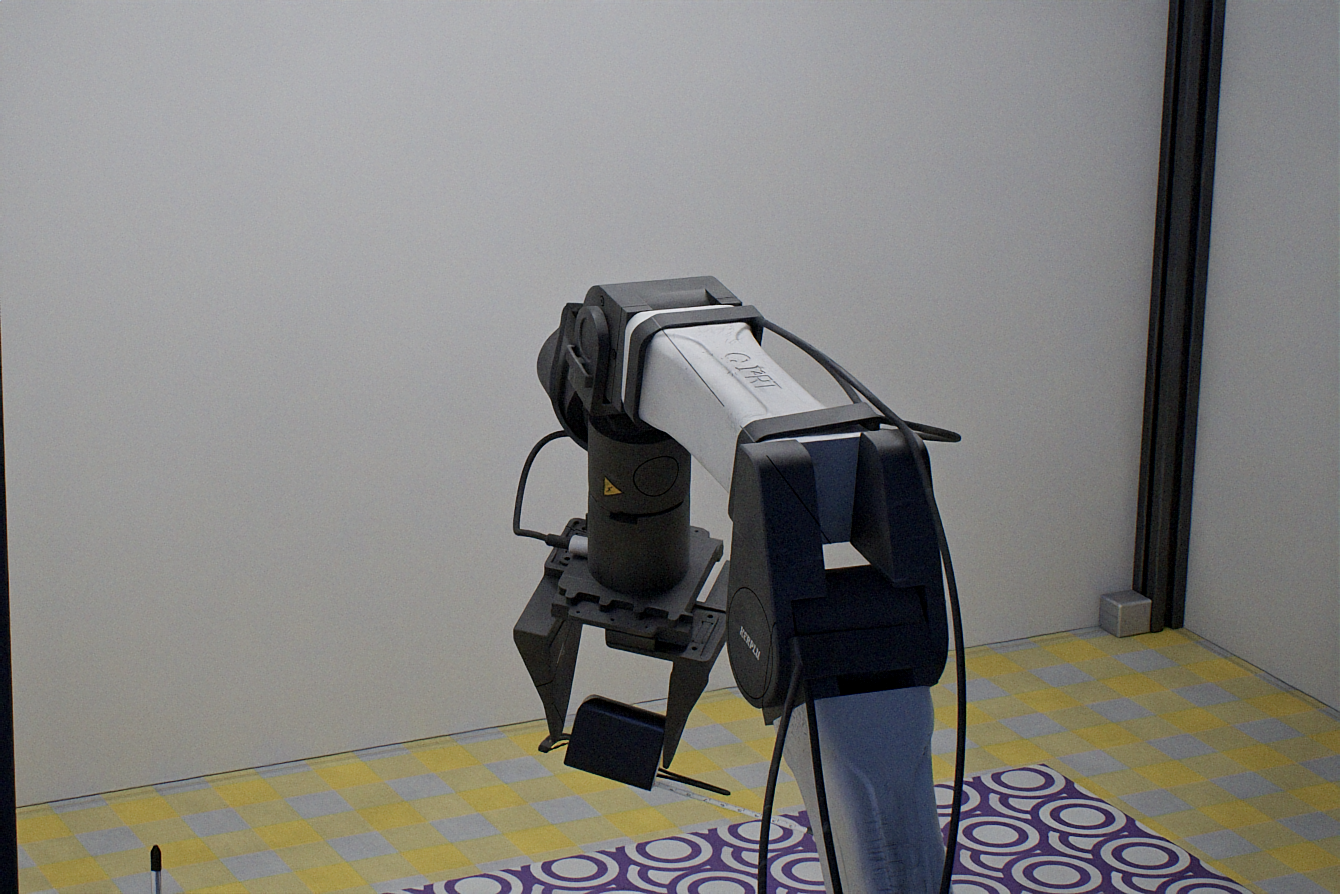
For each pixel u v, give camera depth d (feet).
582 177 7.805
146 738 7.718
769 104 7.955
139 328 7.457
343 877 7.291
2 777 3.964
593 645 8.136
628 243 7.897
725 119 7.918
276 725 7.844
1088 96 8.311
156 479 7.565
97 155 7.317
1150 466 8.626
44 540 7.494
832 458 5.507
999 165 8.257
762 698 5.433
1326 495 8.143
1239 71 8.269
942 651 5.456
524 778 7.797
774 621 5.366
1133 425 8.619
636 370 5.933
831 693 5.361
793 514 5.387
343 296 7.637
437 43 7.573
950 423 8.391
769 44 7.915
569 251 7.840
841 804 5.346
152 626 7.653
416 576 7.894
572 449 7.976
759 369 5.757
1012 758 7.916
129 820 7.570
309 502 7.733
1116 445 8.613
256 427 7.632
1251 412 8.372
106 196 7.349
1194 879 7.274
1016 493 8.525
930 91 8.124
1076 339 8.480
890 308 8.234
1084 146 8.343
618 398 6.041
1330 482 8.124
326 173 7.544
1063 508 8.596
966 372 8.372
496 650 8.031
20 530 7.465
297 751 7.884
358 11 7.477
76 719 7.635
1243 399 8.396
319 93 7.489
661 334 5.900
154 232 7.415
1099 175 8.383
